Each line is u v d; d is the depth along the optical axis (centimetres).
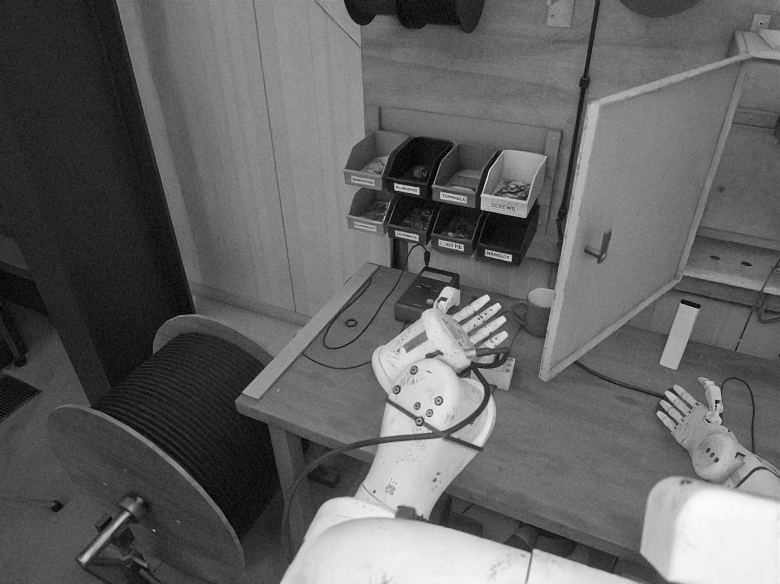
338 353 130.6
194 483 131.8
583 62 112.7
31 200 155.0
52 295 179.2
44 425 229.6
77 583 174.1
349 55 161.9
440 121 132.5
